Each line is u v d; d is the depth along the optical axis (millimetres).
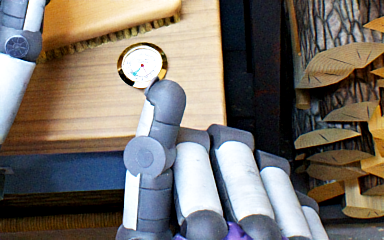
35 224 1285
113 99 830
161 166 619
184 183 629
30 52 686
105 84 839
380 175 1348
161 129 620
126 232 626
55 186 943
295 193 670
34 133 824
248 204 622
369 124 1213
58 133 821
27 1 681
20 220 1290
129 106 824
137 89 831
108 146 831
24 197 1559
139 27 852
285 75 1415
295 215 644
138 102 825
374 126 1209
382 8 980
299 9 1085
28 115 834
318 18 1043
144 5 826
